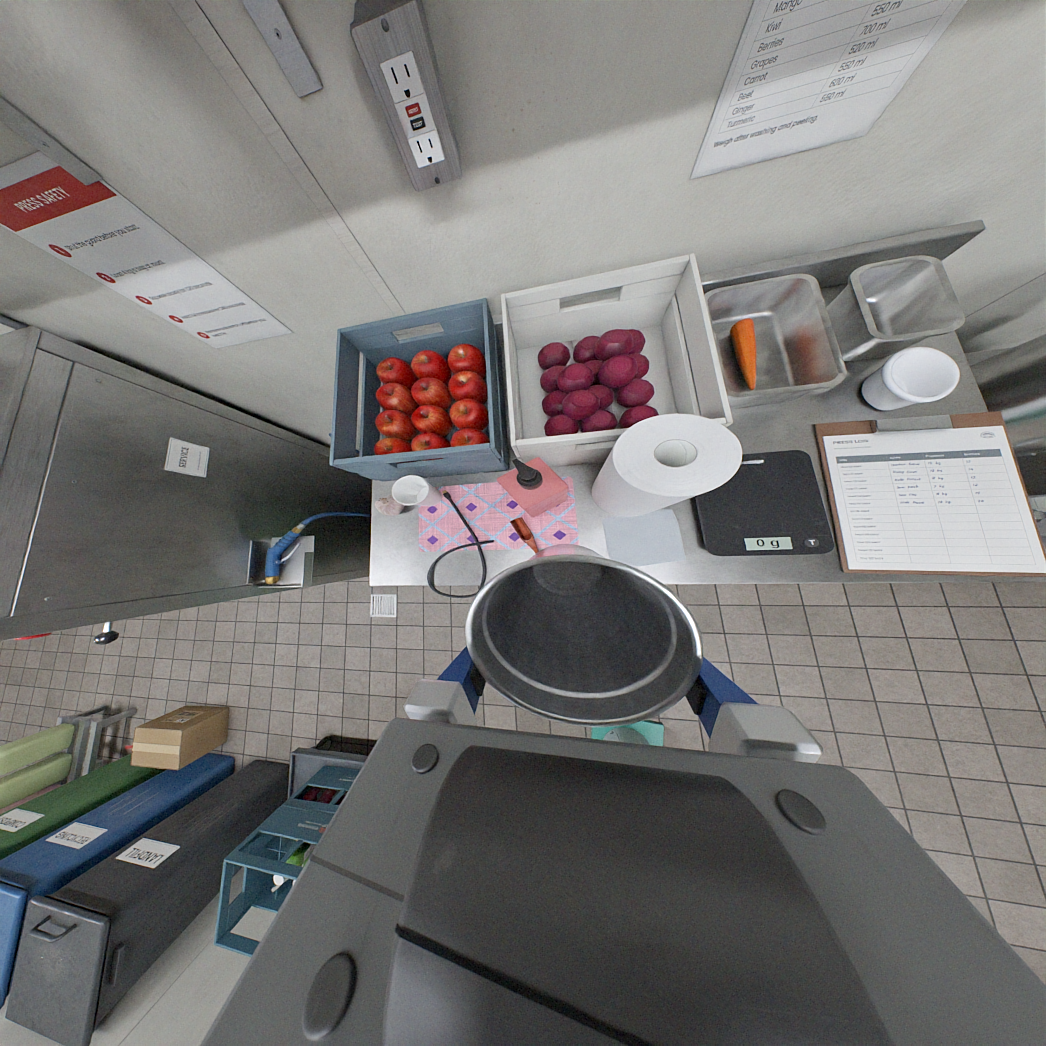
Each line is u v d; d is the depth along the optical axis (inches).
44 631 18.39
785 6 9.34
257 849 37.89
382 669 56.41
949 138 12.68
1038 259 18.57
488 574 19.72
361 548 48.62
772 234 16.46
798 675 43.04
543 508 17.62
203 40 9.60
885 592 42.63
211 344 23.44
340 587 61.45
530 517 19.73
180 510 25.68
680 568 17.37
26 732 72.66
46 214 14.26
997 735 37.74
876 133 12.44
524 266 17.84
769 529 16.16
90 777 54.79
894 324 16.89
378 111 11.32
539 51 10.07
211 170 12.89
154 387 24.69
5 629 17.13
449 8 9.21
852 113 11.77
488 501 20.56
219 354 24.74
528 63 10.32
